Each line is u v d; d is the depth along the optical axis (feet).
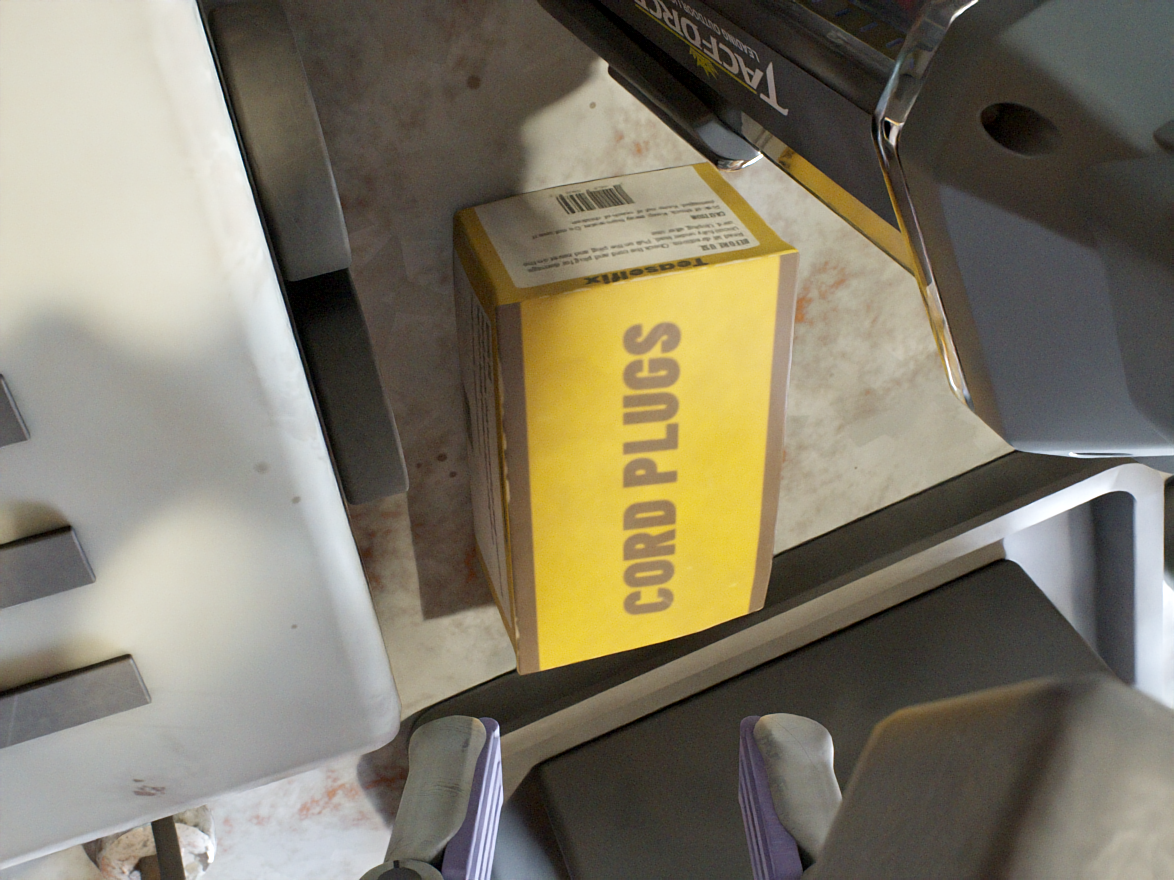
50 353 0.555
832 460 1.341
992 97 0.429
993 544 1.464
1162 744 0.171
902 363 1.295
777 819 0.613
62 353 0.556
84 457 0.587
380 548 1.238
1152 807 0.168
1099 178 0.415
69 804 0.699
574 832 1.367
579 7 0.853
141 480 0.602
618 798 1.382
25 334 0.547
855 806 0.226
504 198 1.070
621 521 1.080
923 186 0.460
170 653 0.662
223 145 0.534
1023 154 0.429
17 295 0.537
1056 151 0.423
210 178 0.534
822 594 1.302
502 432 0.998
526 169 1.066
